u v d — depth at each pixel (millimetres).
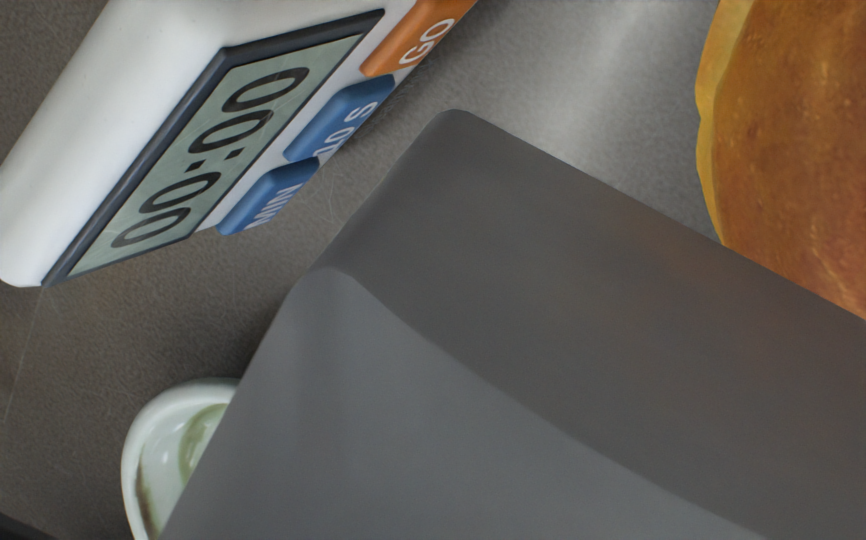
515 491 84
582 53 273
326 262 96
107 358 395
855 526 96
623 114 274
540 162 141
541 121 285
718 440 98
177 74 227
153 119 236
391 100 287
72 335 398
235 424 91
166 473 374
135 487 372
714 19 220
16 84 362
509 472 85
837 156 198
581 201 136
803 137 201
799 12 199
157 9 221
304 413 89
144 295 374
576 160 285
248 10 222
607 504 85
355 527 84
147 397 393
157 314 375
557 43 274
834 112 197
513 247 114
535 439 87
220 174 270
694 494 88
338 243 100
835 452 107
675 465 91
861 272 202
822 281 205
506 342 96
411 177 119
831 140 198
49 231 261
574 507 84
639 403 97
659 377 103
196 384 340
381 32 252
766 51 205
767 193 208
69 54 347
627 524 85
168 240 288
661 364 106
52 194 254
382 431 87
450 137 134
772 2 204
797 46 200
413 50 260
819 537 91
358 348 91
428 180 119
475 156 132
